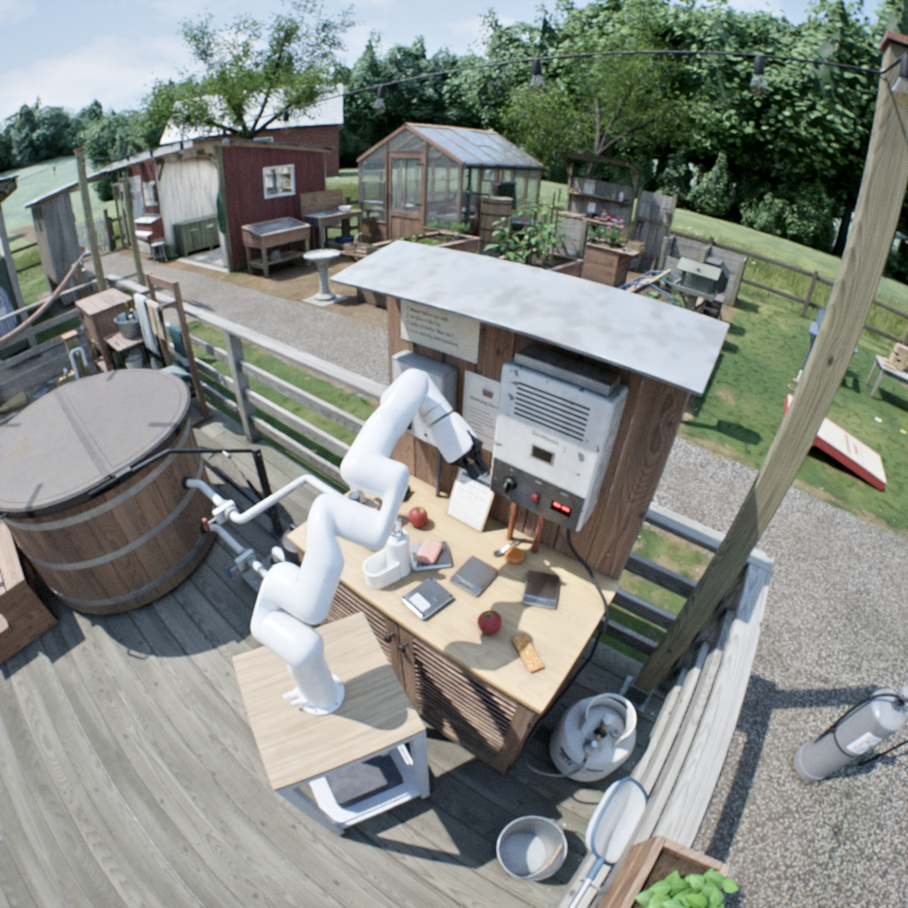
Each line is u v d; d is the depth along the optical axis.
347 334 5.138
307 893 1.142
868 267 0.738
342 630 1.233
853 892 0.950
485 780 1.598
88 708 1.550
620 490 1.286
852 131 17.071
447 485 1.736
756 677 1.955
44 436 1.855
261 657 1.129
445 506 1.701
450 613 1.324
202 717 1.672
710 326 0.979
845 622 2.182
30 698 1.481
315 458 2.877
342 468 0.948
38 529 1.556
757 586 1.310
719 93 22.639
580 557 1.431
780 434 1.055
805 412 0.977
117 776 1.337
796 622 2.219
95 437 1.873
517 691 1.126
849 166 20.174
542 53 28.189
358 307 5.909
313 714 1.015
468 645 1.238
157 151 6.403
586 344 0.950
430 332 1.429
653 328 0.981
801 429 1.001
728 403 4.367
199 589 2.247
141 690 1.703
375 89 42.159
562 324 1.009
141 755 1.450
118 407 2.115
